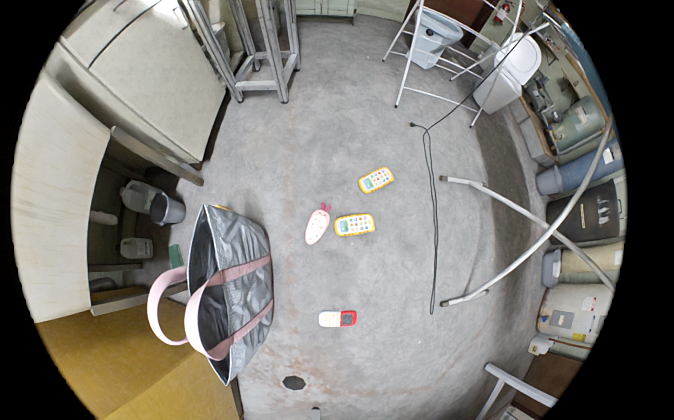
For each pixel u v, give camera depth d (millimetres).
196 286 357
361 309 638
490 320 584
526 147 841
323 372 570
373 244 693
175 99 428
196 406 215
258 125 807
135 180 561
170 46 301
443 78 928
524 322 537
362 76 887
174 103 429
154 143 460
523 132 853
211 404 281
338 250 689
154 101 337
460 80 942
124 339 204
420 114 834
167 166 494
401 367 565
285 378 599
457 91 905
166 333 348
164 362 222
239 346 321
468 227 703
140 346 224
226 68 594
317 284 661
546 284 525
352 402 520
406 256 681
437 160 774
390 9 1015
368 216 693
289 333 615
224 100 852
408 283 657
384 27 1076
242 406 495
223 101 851
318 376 565
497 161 789
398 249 688
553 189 574
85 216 172
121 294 418
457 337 582
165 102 386
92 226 382
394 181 748
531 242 670
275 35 452
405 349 588
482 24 693
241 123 812
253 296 431
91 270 299
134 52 182
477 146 804
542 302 533
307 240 673
